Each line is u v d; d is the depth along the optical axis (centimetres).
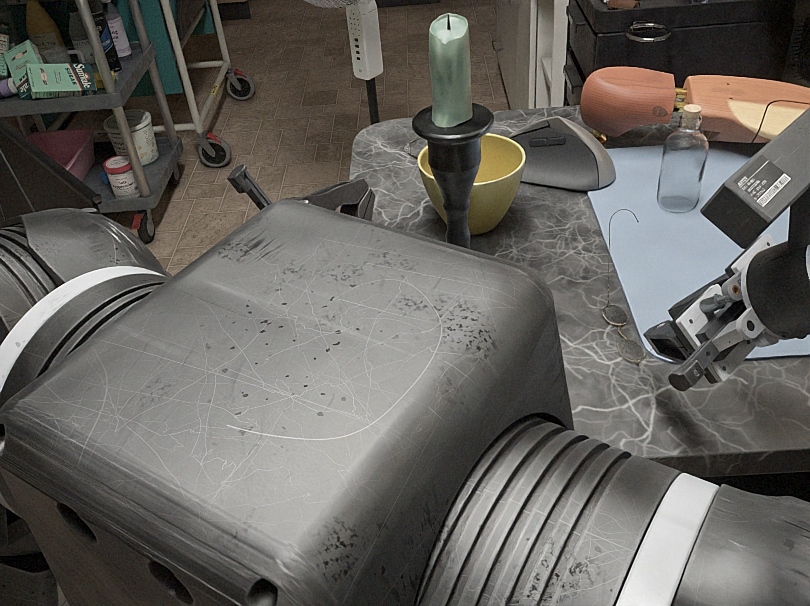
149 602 17.9
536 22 219.1
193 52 389.9
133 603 18.8
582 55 169.9
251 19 422.8
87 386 18.4
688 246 70.3
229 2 414.9
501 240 73.9
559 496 17.8
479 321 19.2
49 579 31.2
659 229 72.8
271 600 14.6
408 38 381.4
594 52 157.9
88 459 16.7
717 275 66.7
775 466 53.2
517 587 16.6
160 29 258.9
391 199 81.4
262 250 22.3
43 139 269.5
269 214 23.8
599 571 16.2
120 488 16.2
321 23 408.7
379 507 15.6
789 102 79.9
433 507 17.0
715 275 66.8
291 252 22.1
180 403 17.7
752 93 80.7
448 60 51.1
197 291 21.0
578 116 93.0
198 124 279.9
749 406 55.3
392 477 16.0
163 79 269.8
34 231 29.0
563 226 75.0
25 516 19.8
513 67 268.9
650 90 80.1
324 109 324.5
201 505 15.4
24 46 228.6
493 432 18.9
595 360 60.2
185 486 15.8
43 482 17.3
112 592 19.4
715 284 48.1
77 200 137.2
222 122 322.4
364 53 189.2
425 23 396.2
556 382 21.7
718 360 46.0
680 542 16.5
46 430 17.5
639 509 17.3
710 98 80.0
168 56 264.6
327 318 19.7
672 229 72.6
